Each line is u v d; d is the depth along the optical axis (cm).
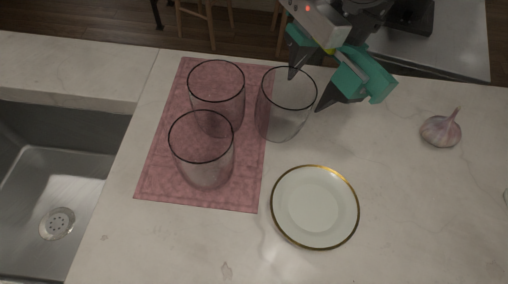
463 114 52.2
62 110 55.4
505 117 52.2
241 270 37.8
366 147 47.9
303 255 39.0
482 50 74.5
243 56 186.6
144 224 40.3
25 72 53.0
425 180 45.3
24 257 54.9
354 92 35.3
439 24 79.1
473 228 41.8
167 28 197.0
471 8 83.3
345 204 41.5
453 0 84.9
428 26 76.0
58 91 51.2
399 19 77.0
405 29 76.5
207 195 42.3
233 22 196.0
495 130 50.7
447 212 42.9
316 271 38.1
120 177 43.6
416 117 51.4
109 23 197.3
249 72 54.7
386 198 43.6
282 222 39.7
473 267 39.2
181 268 37.6
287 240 39.9
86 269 37.1
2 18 195.6
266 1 204.0
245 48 190.3
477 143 49.2
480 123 51.3
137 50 56.9
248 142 47.0
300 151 47.0
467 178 45.8
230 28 199.6
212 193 42.5
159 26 194.6
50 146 66.3
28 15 198.1
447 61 71.9
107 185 42.9
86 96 51.0
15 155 64.6
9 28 191.0
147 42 189.5
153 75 53.9
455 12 82.0
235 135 47.6
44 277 53.4
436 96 54.1
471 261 39.5
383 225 41.5
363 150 47.6
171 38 192.3
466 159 47.5
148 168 44.1
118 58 55.7
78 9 203.3
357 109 51.8
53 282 52.8
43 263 54.5
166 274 37.2
